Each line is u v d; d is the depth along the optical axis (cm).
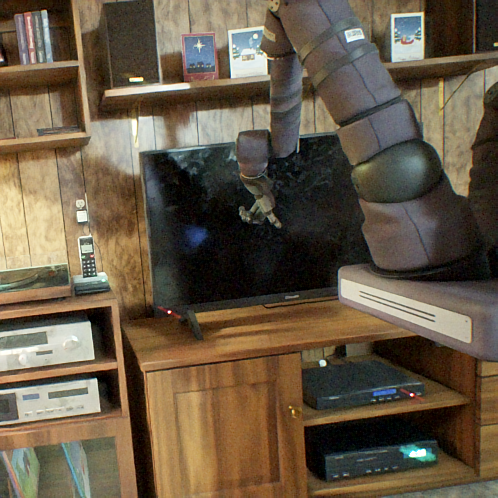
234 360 120.4
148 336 140.3
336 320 135.6
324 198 137.4
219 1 153.1
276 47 76.4
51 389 120.7
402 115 61.1
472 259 60.2
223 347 123.4
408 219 62.8
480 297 52.7
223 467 123.7
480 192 91.7
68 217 159.6
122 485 122.5
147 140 157.8
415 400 130.7
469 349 53.0
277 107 86.6
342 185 137.2
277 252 138.7
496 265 61.0
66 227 160.0
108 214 160.4
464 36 144.5
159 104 155.1
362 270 74.4
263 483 125.9
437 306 57.2
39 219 159.0
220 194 135.1
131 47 134.1
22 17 135.4
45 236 159.9
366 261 141.0
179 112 157.2
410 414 153.6
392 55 145.5
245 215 111.5
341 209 138.2
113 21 132.7
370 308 71.4
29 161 156.1
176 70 155.2
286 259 139.2
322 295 141.6
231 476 124.2
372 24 157.7
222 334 134.4
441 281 61.7
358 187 68.4
